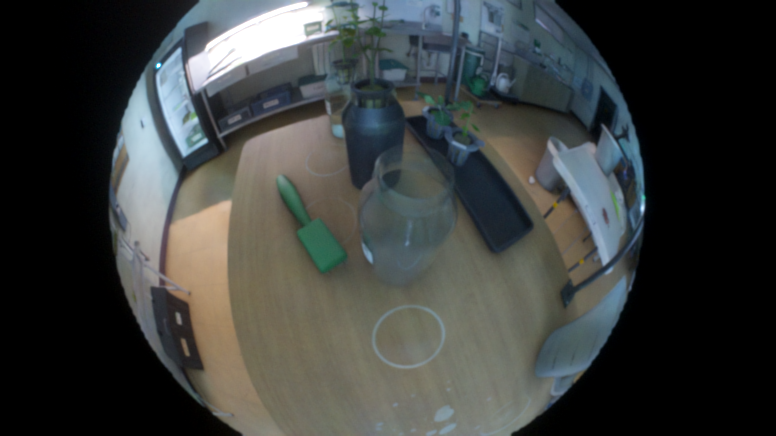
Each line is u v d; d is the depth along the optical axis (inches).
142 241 23.43
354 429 4.50
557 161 21.14
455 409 5.11
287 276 10.40
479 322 8.60
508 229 11.71
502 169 15.16
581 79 77.79
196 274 37.39
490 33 71.05
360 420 5.10
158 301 17.86
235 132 76.95
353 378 7.08
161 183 42.13
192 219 48.45
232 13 29.11
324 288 10.12
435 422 4.61
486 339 7.89
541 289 9.00
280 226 12.28
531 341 6.95
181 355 11.97
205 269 38.94
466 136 13.96
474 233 11.86
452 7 54.41
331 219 12.60
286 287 10.01
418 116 17.65
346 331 8.75
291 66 71.04
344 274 10.61
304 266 10.81
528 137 73.09
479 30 70.03
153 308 14.82
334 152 16.13
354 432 4.29
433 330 8.66
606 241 11.52
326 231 10.70
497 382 5.76
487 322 8.52
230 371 22.32
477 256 10.96
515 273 10.03
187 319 26.17
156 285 24.16
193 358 16.85
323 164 15.36
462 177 14.31
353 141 10.50
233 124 61.81
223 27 33.37
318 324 8.90
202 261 40.20
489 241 10.49
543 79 76.51
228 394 15.55
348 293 9.99
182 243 42.54
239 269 10.36
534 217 12.31
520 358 6.42
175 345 12.33
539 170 55.18
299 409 5.16
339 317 9.20
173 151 51.56
